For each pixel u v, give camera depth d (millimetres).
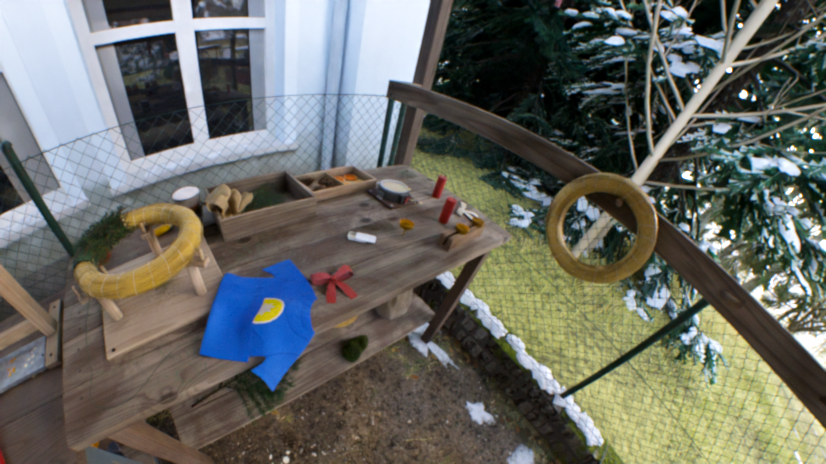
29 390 496
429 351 1552
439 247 802
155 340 524
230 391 1111
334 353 1261
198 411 1035
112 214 505
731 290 298
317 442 1203
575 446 1075
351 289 649
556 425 1162
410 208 930
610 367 900
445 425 1292
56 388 515
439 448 1220
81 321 529
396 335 1352
